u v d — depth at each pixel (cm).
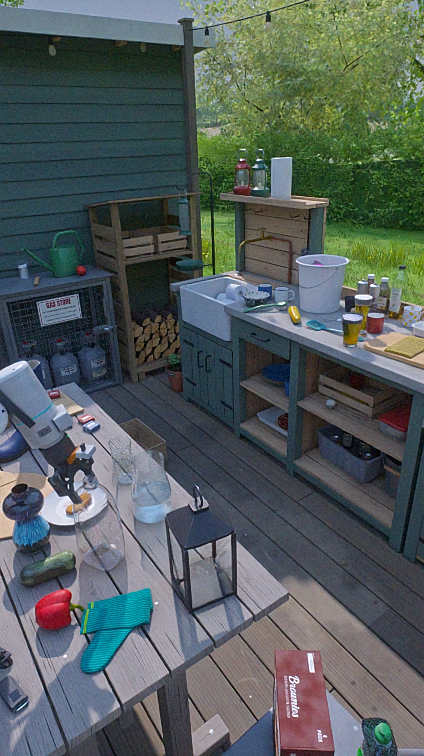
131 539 138.1
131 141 375.3
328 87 1452.6
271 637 189.6
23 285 333.3
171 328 411.9
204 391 335.3
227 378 305.7
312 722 93.6
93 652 106.8
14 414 108.4
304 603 202.9
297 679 101.1
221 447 308.3
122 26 320.9
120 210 389.0
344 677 174.6
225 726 157.2
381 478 256.3
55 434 113.1
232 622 113.3
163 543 136.3
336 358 223.4
